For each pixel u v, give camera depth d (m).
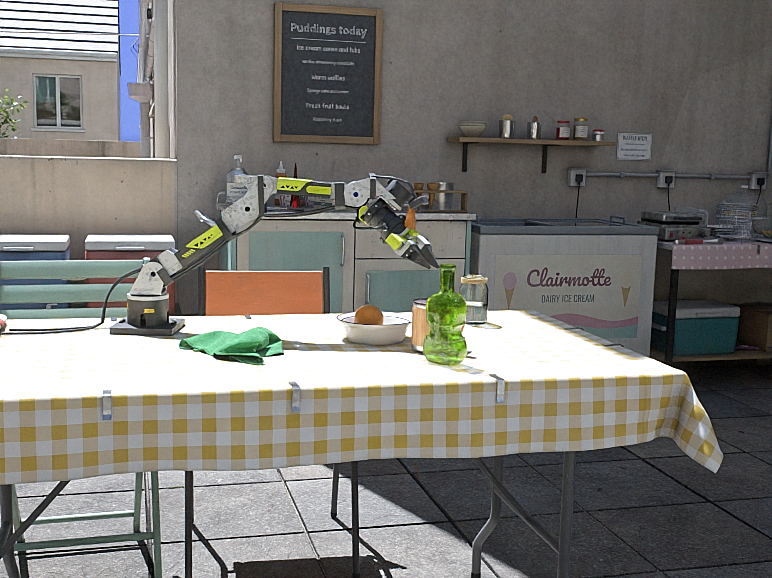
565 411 1.860
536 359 2.023
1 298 2.655
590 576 2.703
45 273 2.710
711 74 5.193
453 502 3.247
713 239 4.668
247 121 4.610
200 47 4.505
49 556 2.742
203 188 4.605
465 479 3.476
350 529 3.005
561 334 2.313
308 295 2.953
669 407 1.942
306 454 1.742
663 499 3.326
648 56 5.084
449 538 2.942
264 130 4.637
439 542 2.911
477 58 4.850
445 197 4.432
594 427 1.873
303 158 4.705
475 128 4.730
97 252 4.149
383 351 2.064
